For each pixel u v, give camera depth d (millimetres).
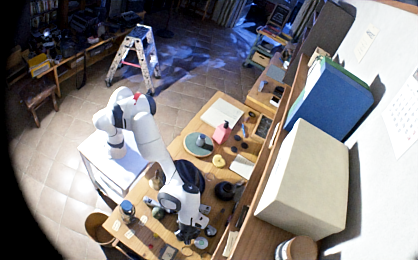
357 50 1015
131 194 971
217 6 5261
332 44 1473
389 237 255
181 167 1125
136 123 724
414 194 263
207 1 5273
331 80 611
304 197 418
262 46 3945
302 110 695
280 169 494
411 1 1940
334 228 383
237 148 1527
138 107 788
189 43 4079
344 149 603
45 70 1559
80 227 1140
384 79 606
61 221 1066
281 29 6760
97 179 1384
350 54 1117
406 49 516
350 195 480
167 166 858
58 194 1225
